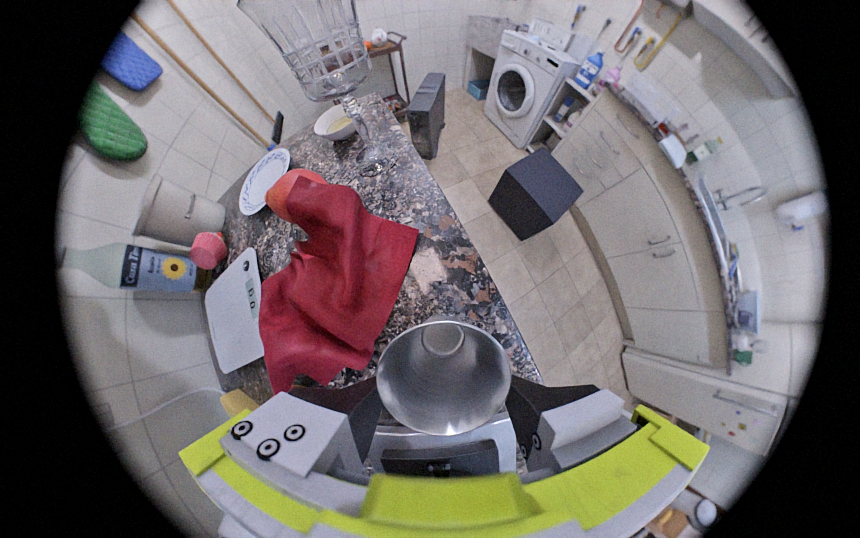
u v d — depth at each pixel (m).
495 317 0.170
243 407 0.097
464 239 0.189
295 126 0.886
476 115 1.428
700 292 0.305
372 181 0.206
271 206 0.127
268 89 0.545
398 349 0.096
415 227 0.192
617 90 0.377
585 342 0.949
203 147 0.192
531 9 0.561
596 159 0.726
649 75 0.324
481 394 0.086
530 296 1.038
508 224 1.115
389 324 0.167
